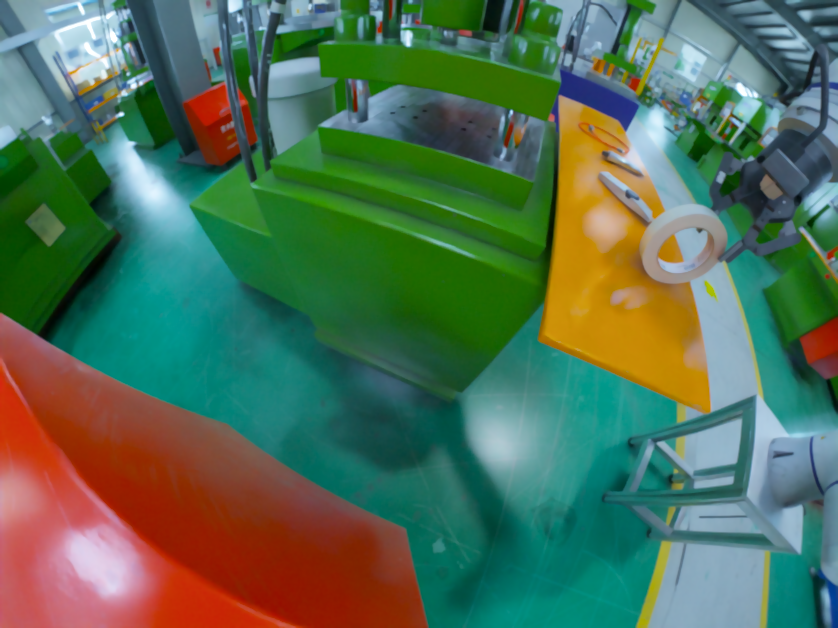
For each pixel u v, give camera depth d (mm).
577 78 1328
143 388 867
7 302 542
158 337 999
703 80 7944
